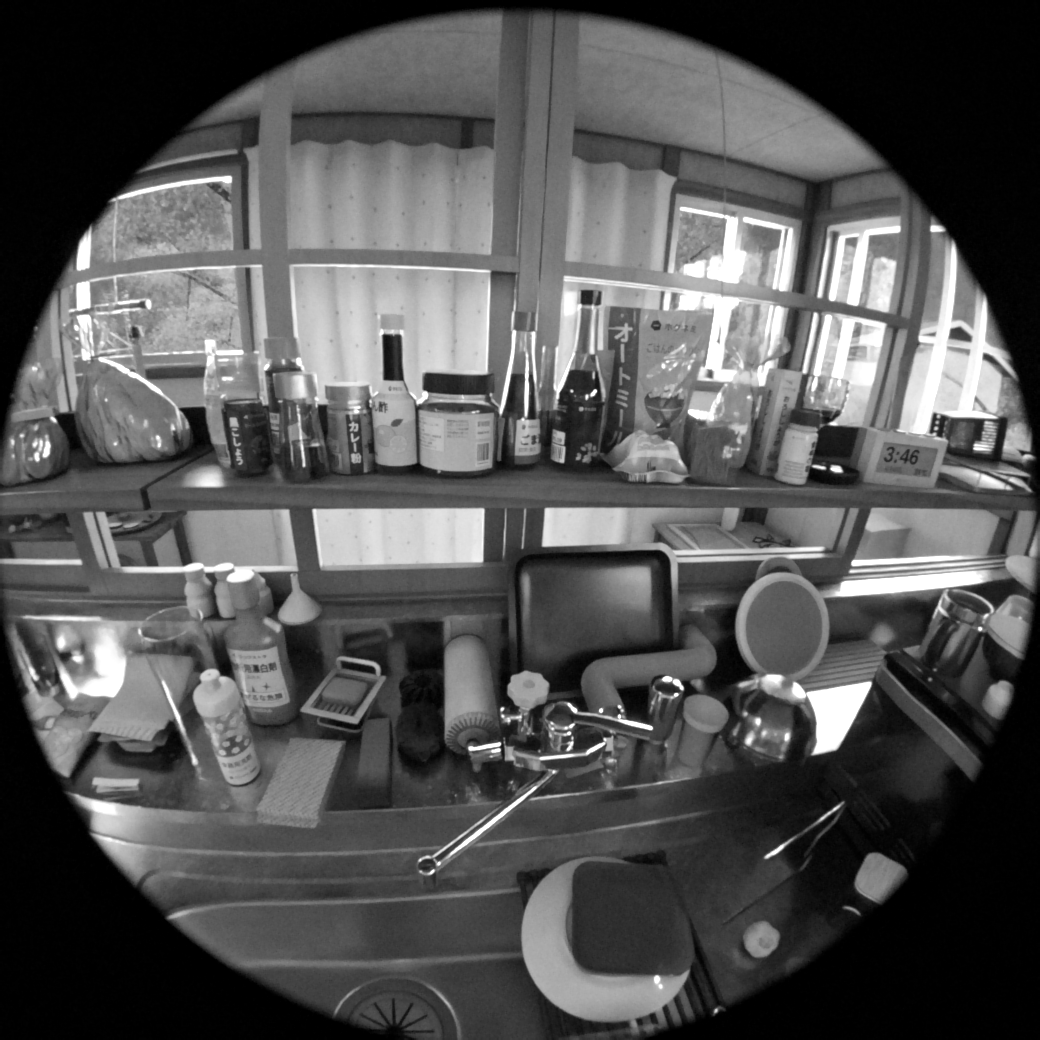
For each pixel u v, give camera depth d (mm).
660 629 892
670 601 879
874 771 638
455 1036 535
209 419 545
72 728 621
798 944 519
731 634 956
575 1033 545
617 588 876
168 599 805
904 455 652
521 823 668
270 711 712
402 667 863
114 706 653
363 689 753
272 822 562
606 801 670
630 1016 446
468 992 606
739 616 876
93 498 472
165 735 656
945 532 1484
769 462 652
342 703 733
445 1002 590
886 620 1029
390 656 848
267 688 695
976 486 671
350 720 697
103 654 759
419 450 570
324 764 646
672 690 693
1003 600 1111
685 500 587
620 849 675
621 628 877
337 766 656
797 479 614
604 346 652
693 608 909
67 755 571
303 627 797
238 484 502
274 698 705
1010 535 1220
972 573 1097
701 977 496
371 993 589
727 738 755
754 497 602
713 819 723
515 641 816
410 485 527
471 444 544
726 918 573
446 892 606
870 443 653
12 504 452
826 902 575
